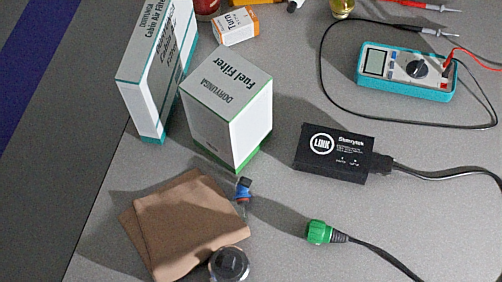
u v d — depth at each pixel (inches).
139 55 35.10
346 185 39.87
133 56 35.08
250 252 37.83
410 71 42.44
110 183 40.39
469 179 39.85
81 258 37.93
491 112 42.28
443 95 41.69
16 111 77.33
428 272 36.93
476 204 38.99
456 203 39.06
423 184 39.76
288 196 39.60
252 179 40.26
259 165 40.75
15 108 77.55
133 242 38.23
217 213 38.78
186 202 39.21
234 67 35.22
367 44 43.91
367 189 39.69
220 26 44.38
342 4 45.08
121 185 40.30
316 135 39.75
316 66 44.56
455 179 39.88
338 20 46.42
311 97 43.26
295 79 44.05
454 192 39.43
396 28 46.07
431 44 45.26
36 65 80.77
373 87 43.09
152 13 36.60
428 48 45.09
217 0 45.45
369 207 39.08
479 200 39.12
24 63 80.98
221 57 35.59
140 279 37.18
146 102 36.29
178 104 43.27
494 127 41.69
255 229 38.56
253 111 35.74
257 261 37.54
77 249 38.22
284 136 41.78
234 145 36.55
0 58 81.49
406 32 45.86
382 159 39.55
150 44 35.47
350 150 39.16
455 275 36.79
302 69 44.46
